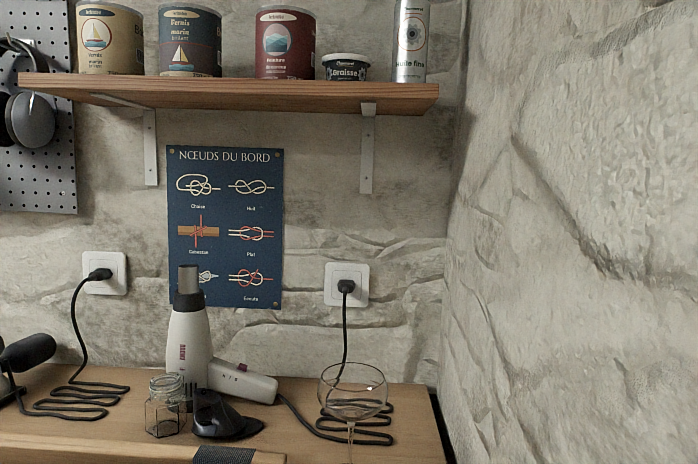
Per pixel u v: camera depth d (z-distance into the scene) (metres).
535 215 0.407
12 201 0.872
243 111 0.849
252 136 0.854
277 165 0.856
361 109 0.746
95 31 0.691
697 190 0.207
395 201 0.858
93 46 0.694
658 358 0.230
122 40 0.707
